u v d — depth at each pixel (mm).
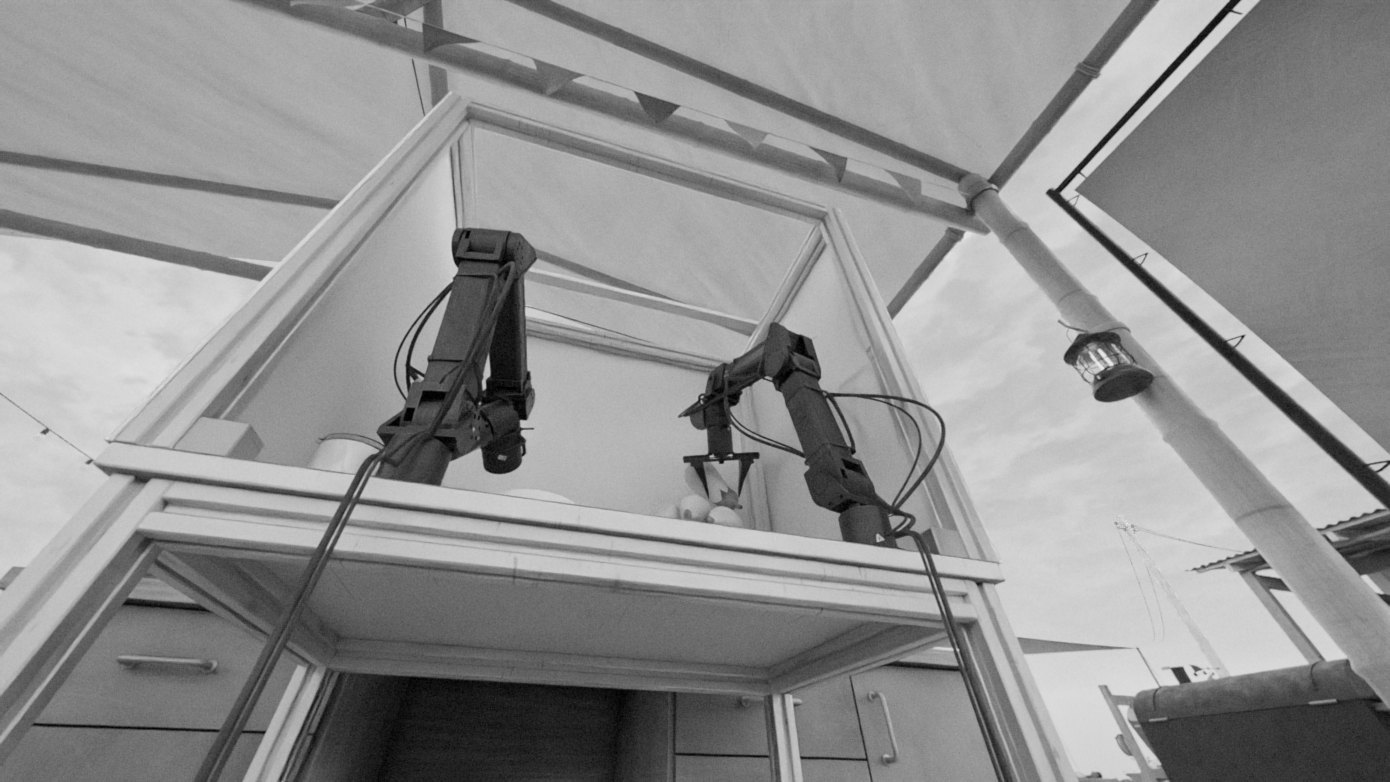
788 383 787
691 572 450
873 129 1780
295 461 635
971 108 1678
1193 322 1101
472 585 567
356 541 386
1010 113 1671
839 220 1066
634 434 1257
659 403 1352
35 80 1748
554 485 1098
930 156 1789
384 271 788
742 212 2105
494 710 1355
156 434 394
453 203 1061
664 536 455
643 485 1165
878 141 1772
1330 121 957
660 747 969
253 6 1292
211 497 377
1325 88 973
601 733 1391
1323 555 796
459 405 512
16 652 294
